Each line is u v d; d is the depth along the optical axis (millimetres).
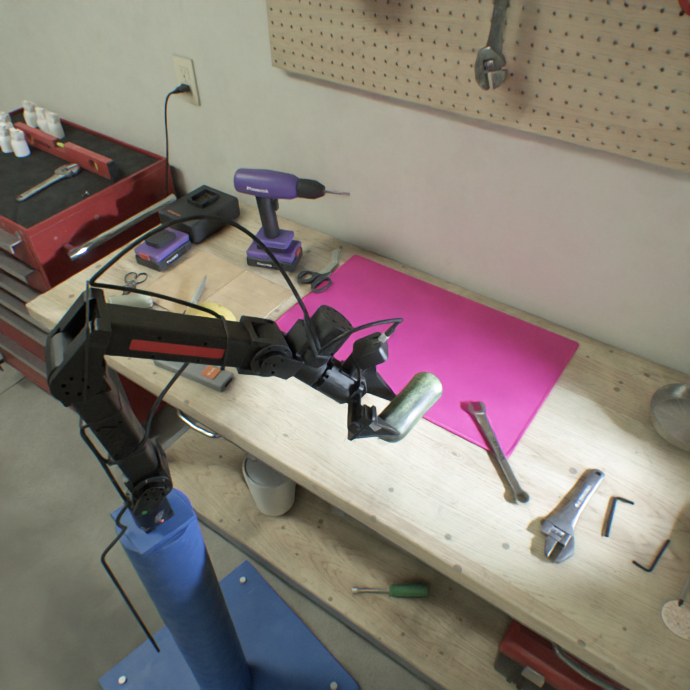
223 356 806
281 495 1629
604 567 910
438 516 976
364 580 1575
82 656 1685
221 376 1181
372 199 1411
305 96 1350
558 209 1152
